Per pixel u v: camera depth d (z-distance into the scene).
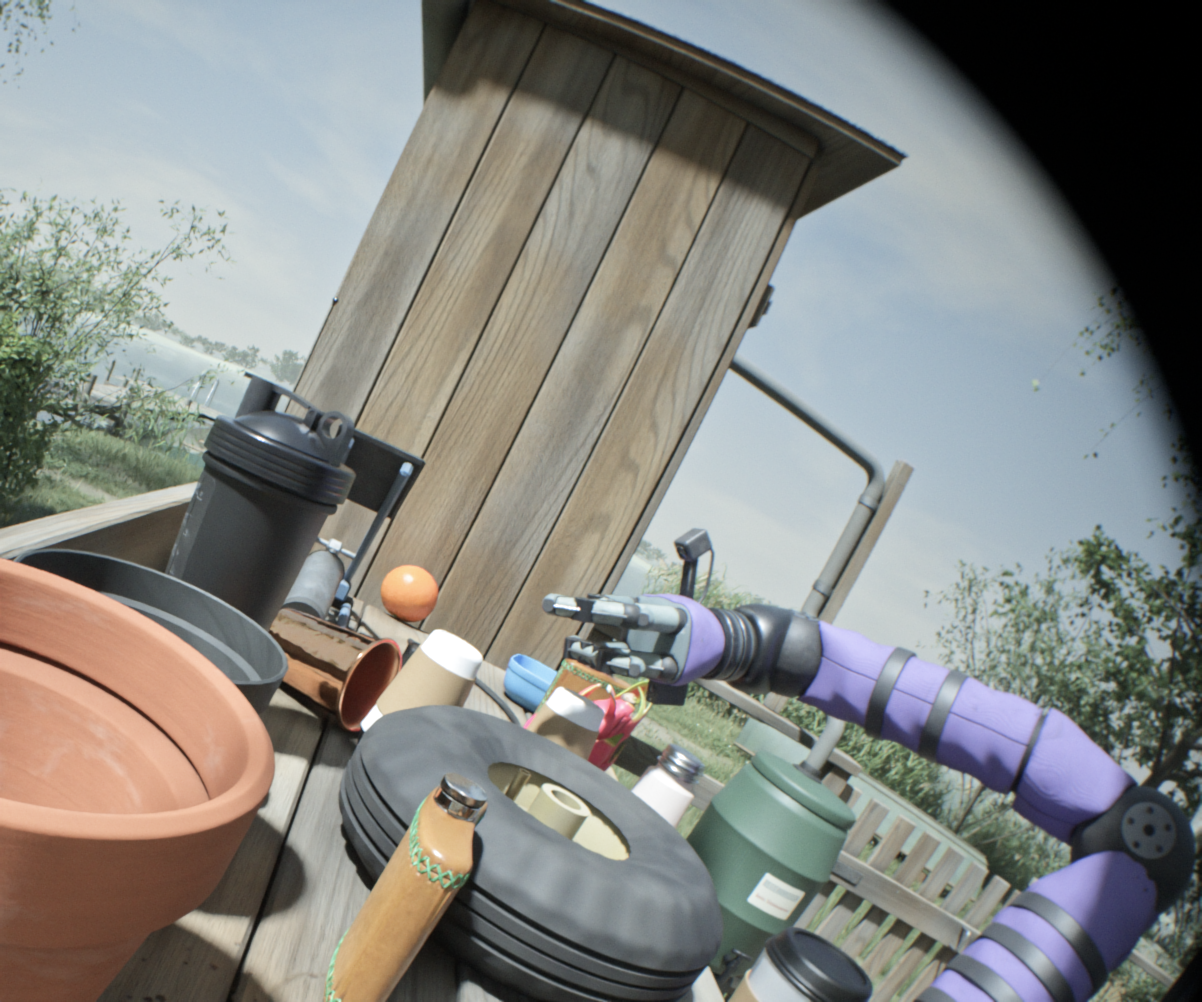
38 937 0.181
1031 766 0.483
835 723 1.869
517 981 0.431
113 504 0.911
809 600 1.975
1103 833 0.429
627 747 2.193
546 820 0.513
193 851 0.193
